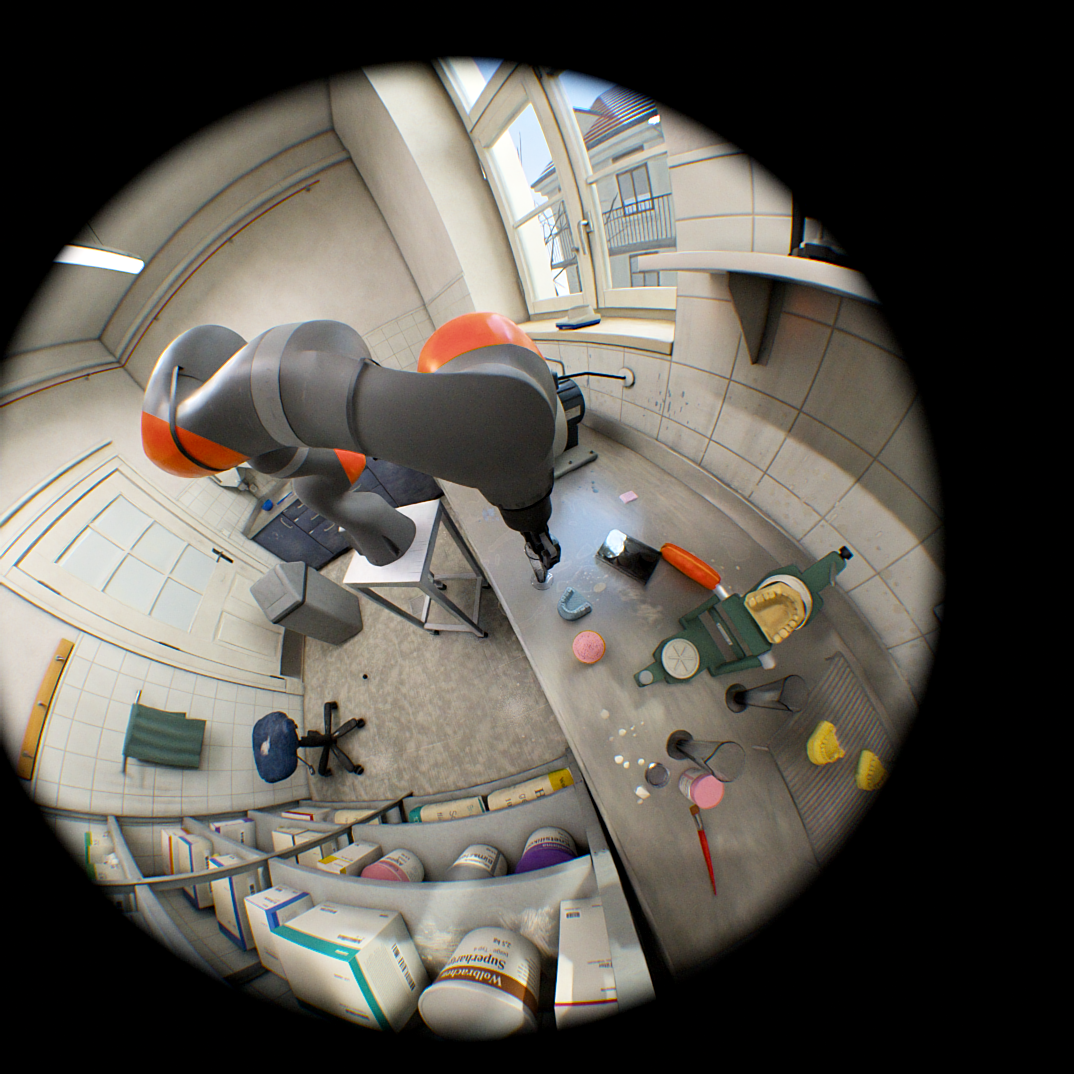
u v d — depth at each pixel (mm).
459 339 135
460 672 1268
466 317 139
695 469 405
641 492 505
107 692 350
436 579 1497
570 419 555
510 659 1207
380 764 1066
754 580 273
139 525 809
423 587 734
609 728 283
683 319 231
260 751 777
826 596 144
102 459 547
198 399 127
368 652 1582
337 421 150
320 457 441
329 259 890
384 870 328
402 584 745
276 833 463
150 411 117
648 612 359
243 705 1050
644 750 237
